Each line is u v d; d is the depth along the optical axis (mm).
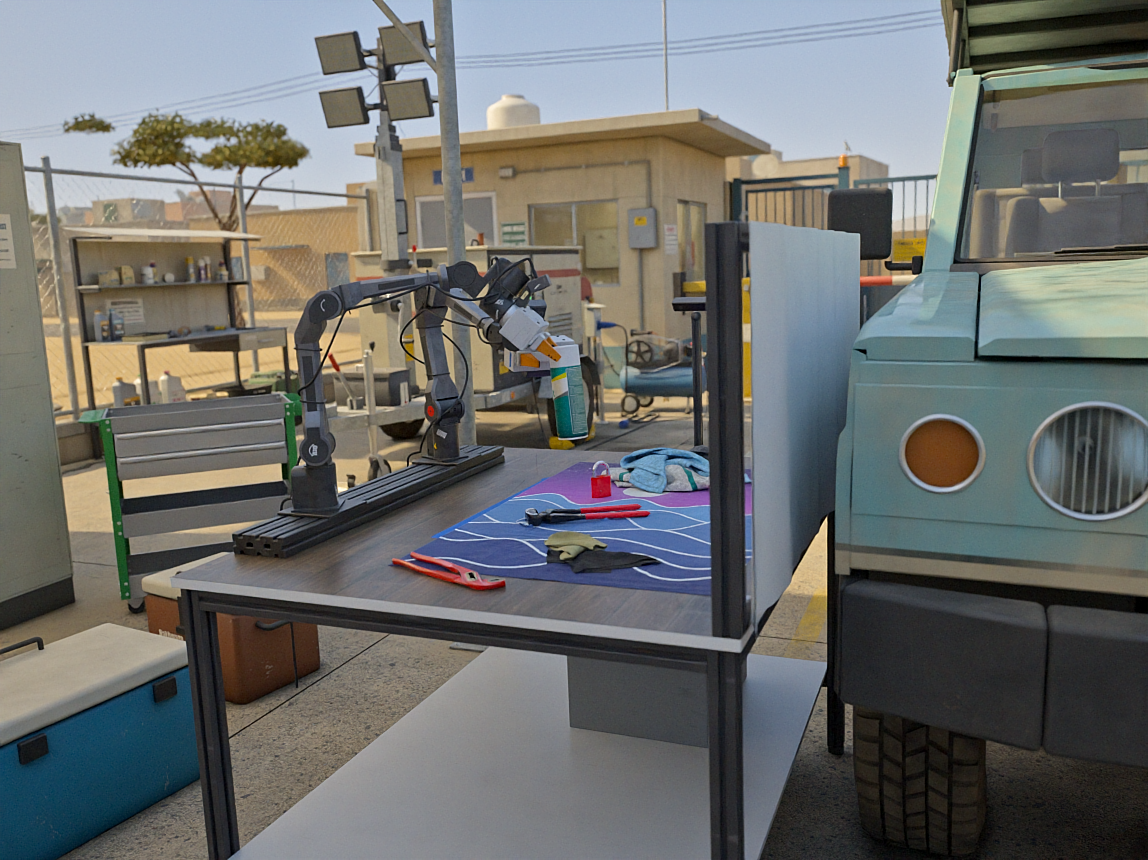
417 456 6855
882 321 1478
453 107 3081
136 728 2362
